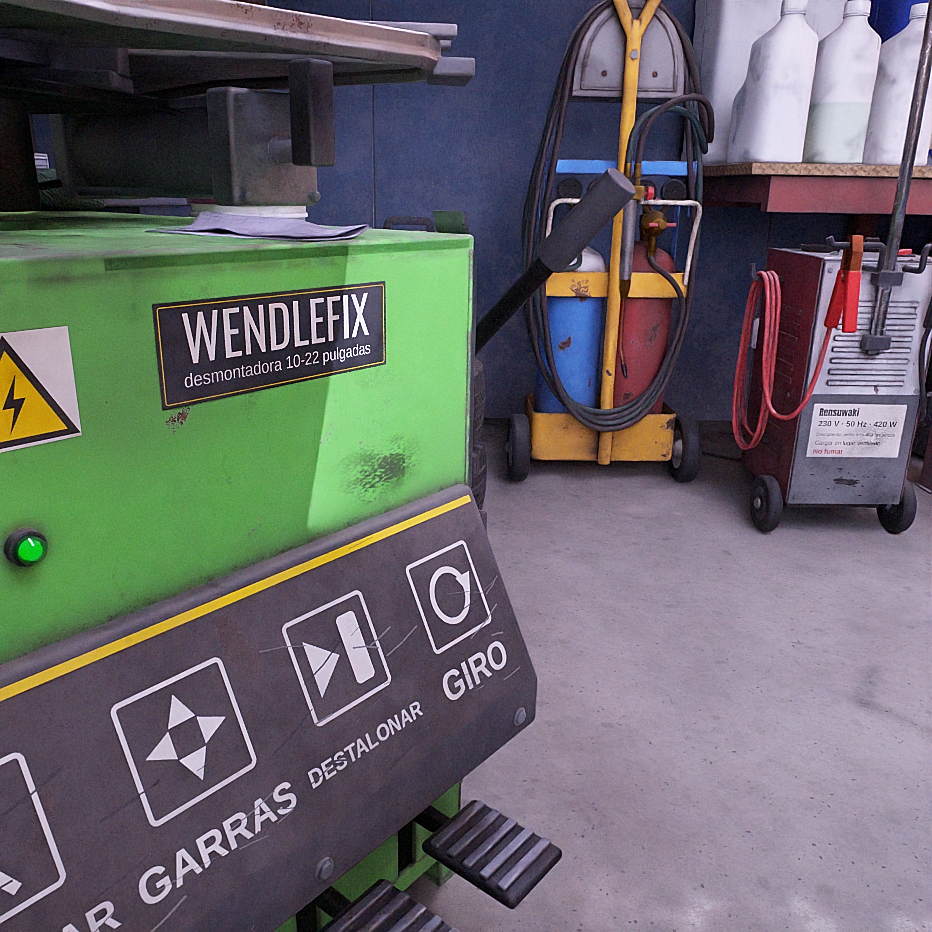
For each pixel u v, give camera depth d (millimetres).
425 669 576
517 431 1785
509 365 2321
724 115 1879
